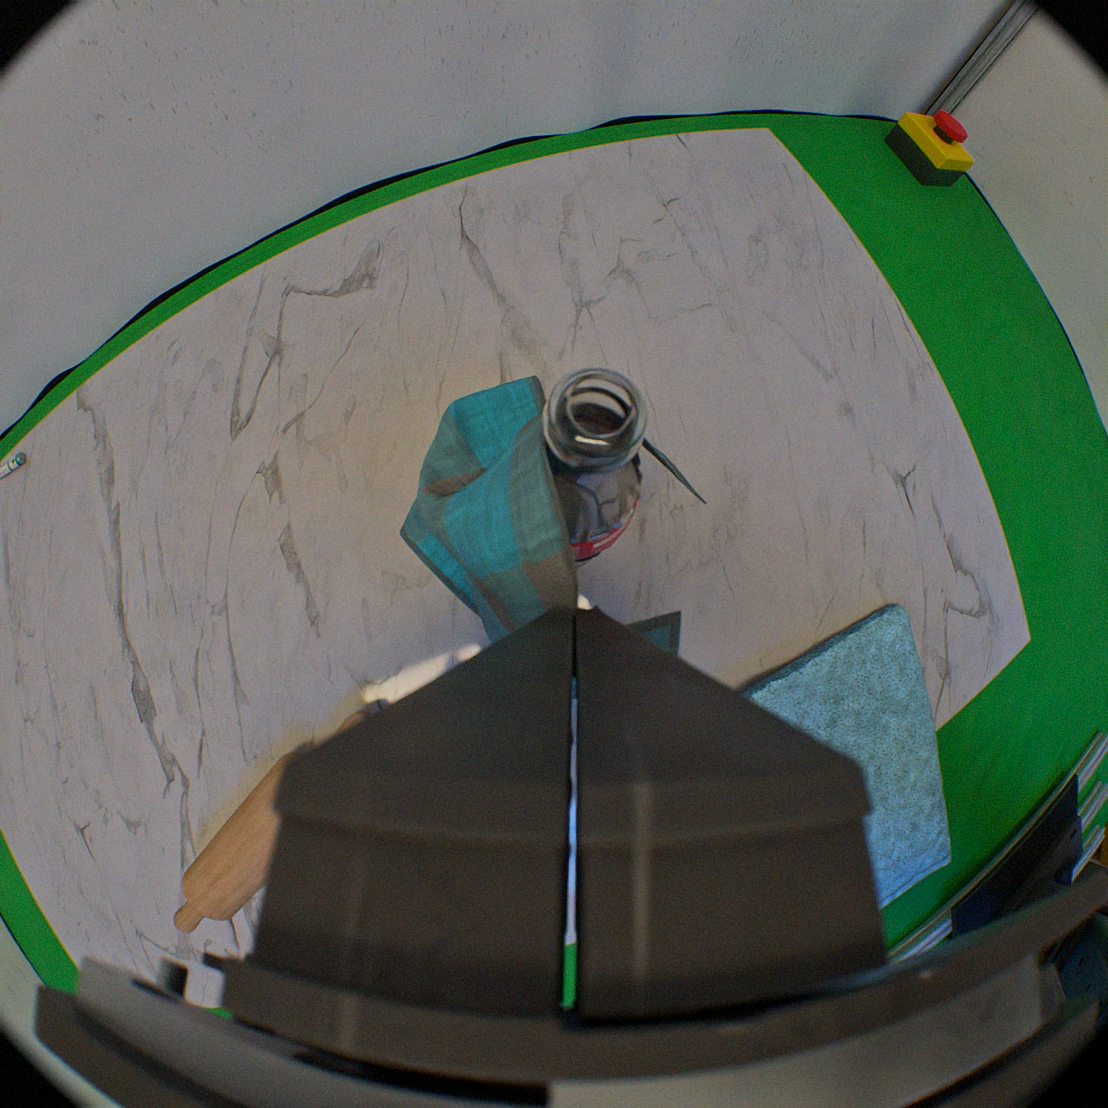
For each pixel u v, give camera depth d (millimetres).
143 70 115
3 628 254
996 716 295
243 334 289
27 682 253
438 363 293
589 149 317
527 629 102
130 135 150
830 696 270
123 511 273
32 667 255
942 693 291
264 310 291
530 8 193
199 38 119
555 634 98
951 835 284
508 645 89
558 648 86
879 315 317
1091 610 312
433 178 310
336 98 217
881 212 335
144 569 270
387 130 262
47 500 268
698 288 308
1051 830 262
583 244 307
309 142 241
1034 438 323
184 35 111
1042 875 248
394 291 296
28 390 263
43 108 87
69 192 153
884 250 329
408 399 290
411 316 295
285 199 277
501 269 302
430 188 309
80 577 266
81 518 270
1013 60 179
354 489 283
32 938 217
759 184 323
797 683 262
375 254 299
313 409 286
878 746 269
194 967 239
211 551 275
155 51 109
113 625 265
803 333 310
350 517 282
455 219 304
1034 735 296
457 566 281
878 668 273
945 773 288
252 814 224
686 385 300
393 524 283
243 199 255
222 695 266
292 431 284
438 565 280
